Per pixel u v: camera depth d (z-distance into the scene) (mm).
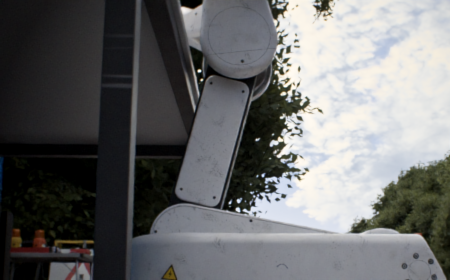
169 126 1926
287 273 1156
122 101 762
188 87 1498
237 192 9341
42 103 1703
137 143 2117
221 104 1401
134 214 9150
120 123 757
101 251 733
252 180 9747
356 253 1176
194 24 1635
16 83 1551
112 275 730
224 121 1396
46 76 1508
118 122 757
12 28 1249
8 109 1749
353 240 1181
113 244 735
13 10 1174
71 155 2115
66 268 6420
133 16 779
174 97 1667
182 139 2072
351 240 1180
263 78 1528
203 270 1142
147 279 1154
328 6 13046
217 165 1379
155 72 1491
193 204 1369
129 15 779
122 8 780
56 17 1205
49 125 1904
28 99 1669
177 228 1309
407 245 1188
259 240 1163
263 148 9859
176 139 2072
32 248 5260
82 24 1237
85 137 2039
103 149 751
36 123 1882
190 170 1371
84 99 1675
